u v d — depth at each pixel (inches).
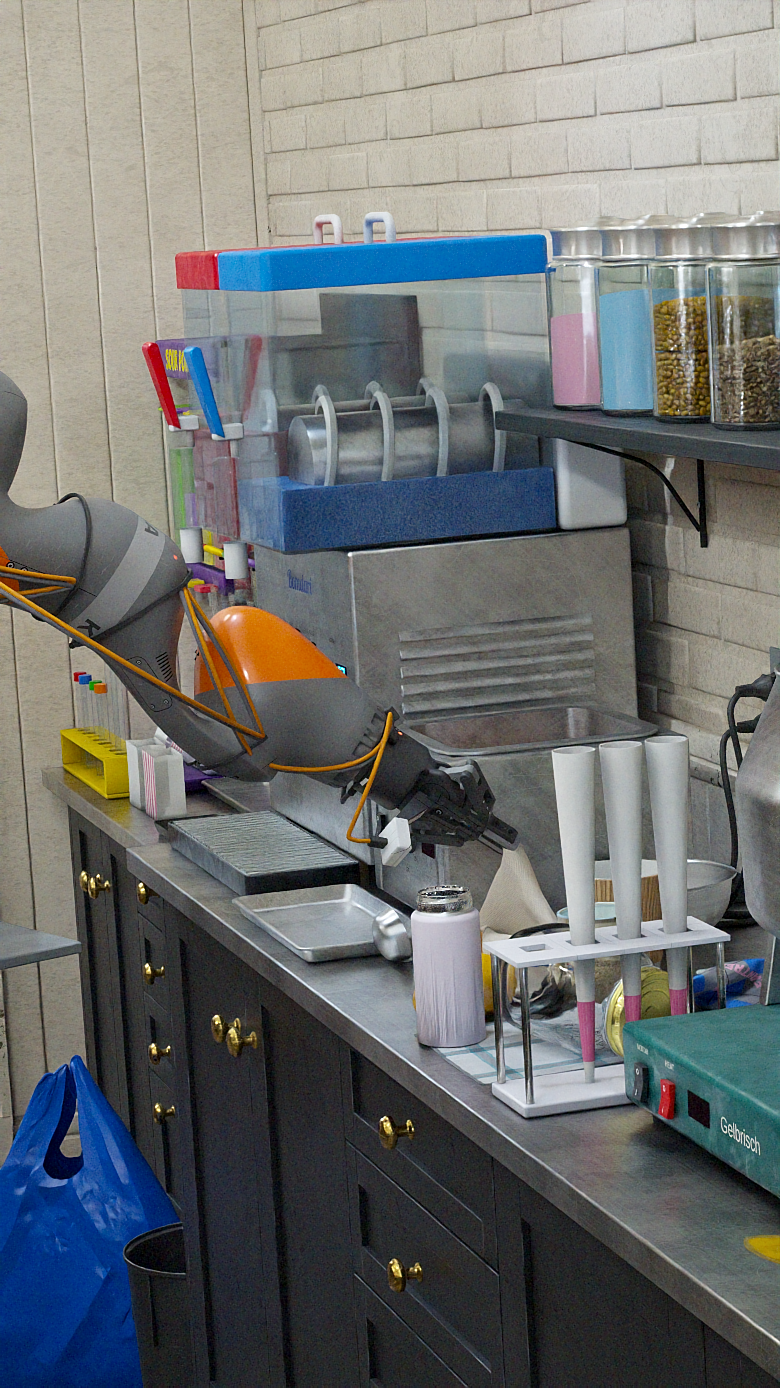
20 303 214.07
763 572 143.89
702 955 135.07
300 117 205.85
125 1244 186.83
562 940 114.79
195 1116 164.45
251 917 145.68
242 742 126.79
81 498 125.82
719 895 135.62
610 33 154.83
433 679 151.03
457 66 176.15
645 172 152.78
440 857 139.52
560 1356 113.57
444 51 178.06
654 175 151.77
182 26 214.99
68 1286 187.32
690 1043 108.42
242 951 143.89
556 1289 113.26
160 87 215.05
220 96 216.31
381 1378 136.14
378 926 136.16
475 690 151.71
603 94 156.49
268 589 163.09
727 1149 103.65
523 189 168.40
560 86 161.81
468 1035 122.66
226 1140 158.80
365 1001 130.67
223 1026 151.79
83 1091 188.20
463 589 150.92
